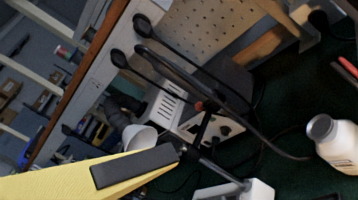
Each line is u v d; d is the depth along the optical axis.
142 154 0.101
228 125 0.736
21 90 5.013
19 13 5.537
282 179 0.551
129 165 0.096
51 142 1.284
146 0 0.510
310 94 0.616
